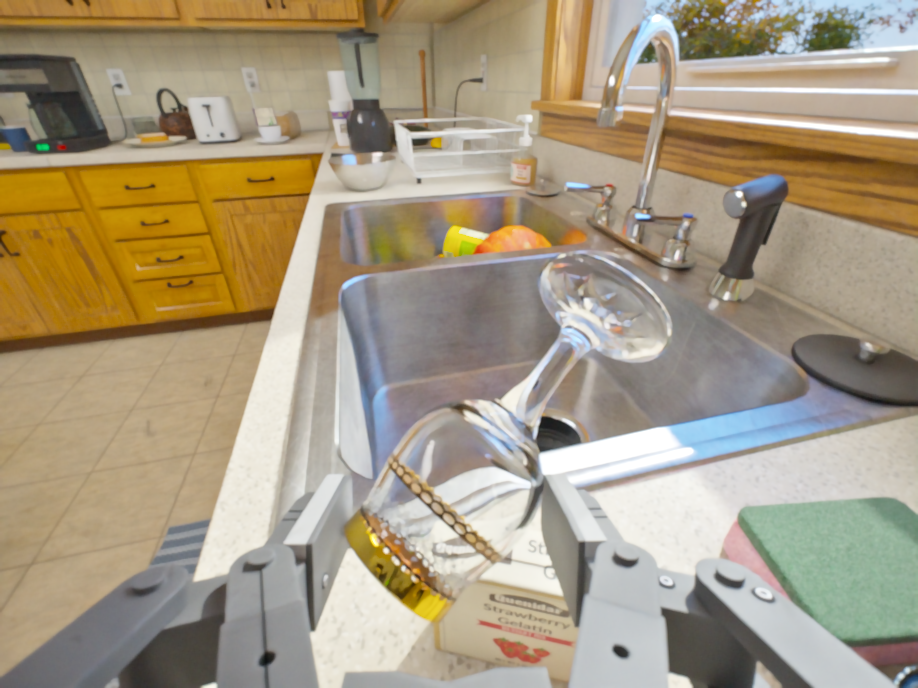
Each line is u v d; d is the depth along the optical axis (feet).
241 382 6.077
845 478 0.905
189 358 6.633
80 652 0.206
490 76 4.775
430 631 0.666
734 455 0.958
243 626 0.203
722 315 1.515
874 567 0.639
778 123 1.532
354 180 3.252
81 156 5.502
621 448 0.978
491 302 2.108
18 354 6.811
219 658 0.186
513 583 0.504
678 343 1.715
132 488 4.502
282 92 7.340
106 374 6.298
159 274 6.528
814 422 1.034
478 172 3.581
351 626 0.674
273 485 0.913
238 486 0.912
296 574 0.263
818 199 1.519
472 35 5.207
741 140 1.787
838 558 0.651
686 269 1.882
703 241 2.033
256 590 0.249
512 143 3.909
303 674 0.179
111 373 6.318
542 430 2.048
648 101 2.709
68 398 5.825
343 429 1.115
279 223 6.572
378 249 3.146
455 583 0.348
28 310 6.346
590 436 1.859
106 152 5.639
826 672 0.200
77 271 6.233
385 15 5.766
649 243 2.055
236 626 0.203
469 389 2.157
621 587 0.255
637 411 1.993
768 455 0.963
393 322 2.028
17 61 5.029
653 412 1.907
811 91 1.761
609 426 1.913
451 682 0.200
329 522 0.343
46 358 6.698
